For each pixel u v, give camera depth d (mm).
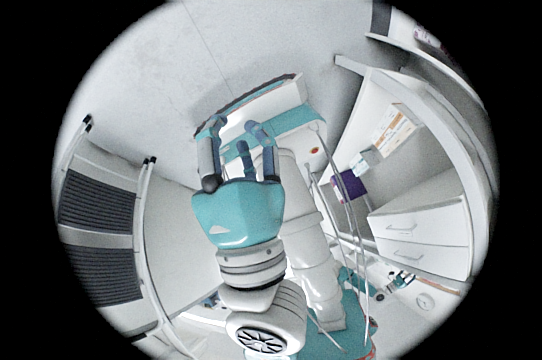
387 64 225
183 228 622
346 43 179
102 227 123
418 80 145
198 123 398
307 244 279
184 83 225
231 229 66
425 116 111
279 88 268
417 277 399
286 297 69
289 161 380
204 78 241
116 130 189
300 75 254
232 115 313
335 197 1305
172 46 94
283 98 305
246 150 156
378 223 404
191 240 640
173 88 220
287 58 249
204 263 636
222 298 54
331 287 233
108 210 165
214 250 808
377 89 234
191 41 109
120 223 204
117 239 194
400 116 283
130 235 243
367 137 545
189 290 396
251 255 64
